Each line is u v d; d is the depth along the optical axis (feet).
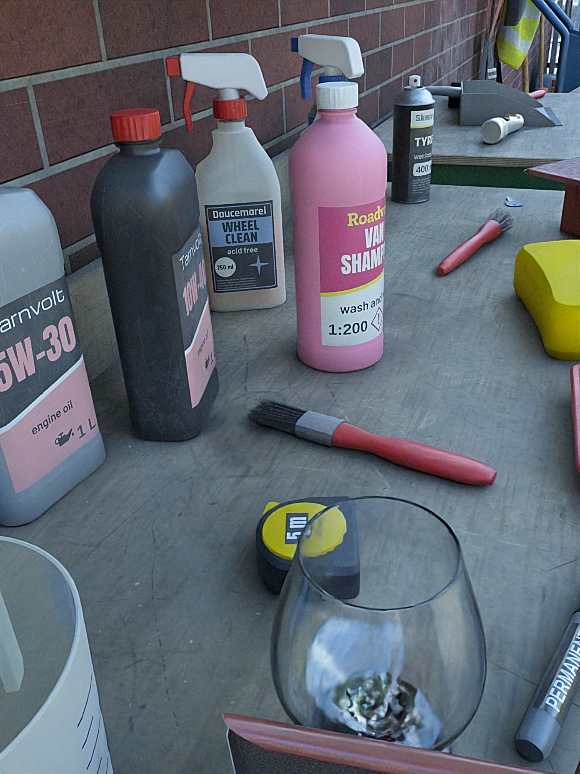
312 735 0.752
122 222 1.614
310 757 0.743
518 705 1.189
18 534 1.620
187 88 2.338
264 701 1.217
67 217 2.164
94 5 2.139
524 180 4.159
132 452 1.886
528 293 2.482
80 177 2.193
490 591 1.409
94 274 2.170
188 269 1.780
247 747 0.825
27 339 1.525
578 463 1.602
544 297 2.278
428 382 2.138
